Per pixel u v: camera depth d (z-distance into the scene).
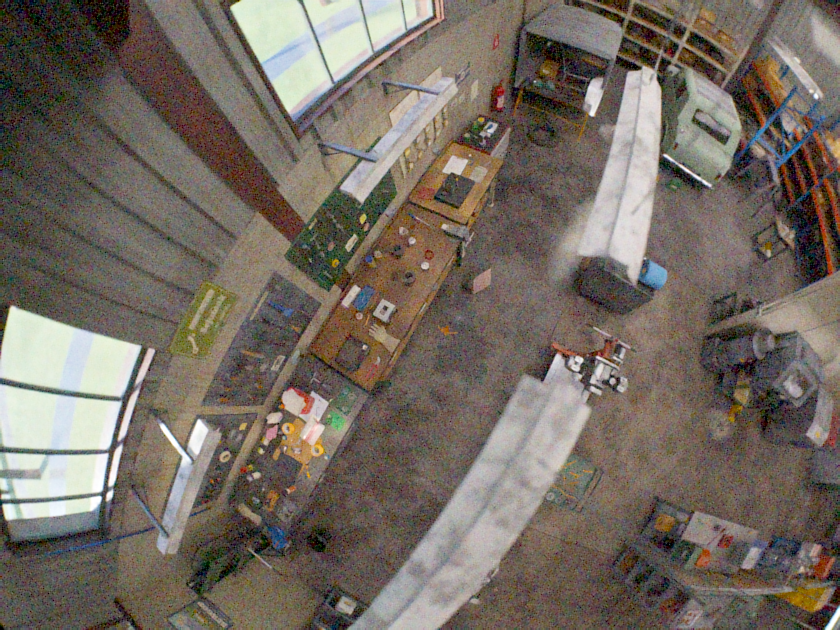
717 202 3.822
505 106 4.658
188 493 1.142
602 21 3.061
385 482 3.169
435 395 3.436
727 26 2.455
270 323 2.005
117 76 0.457
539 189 4.128
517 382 3.387
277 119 1.275
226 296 1.562
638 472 2.843
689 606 1.002
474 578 0.606
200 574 1.482
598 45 2.730
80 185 0.540
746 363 2.889
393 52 1.683
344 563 2.841
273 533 2.173
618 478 2.866
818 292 1.203
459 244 3.261
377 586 2.709
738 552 1.373
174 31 0.527
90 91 0.382
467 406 3.363
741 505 2.248
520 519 0.658
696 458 2.729
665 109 3.813
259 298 1.837
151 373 1.181
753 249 3.388
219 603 1.606
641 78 1.076
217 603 1.587
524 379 0.797
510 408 0.776
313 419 2.584
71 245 0.588
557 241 3.858
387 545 2.907
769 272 3.299
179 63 0.654
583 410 0.733
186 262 1.224
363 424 3.403
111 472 0.970
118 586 0.771
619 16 4.148
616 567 2.338
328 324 2.862
